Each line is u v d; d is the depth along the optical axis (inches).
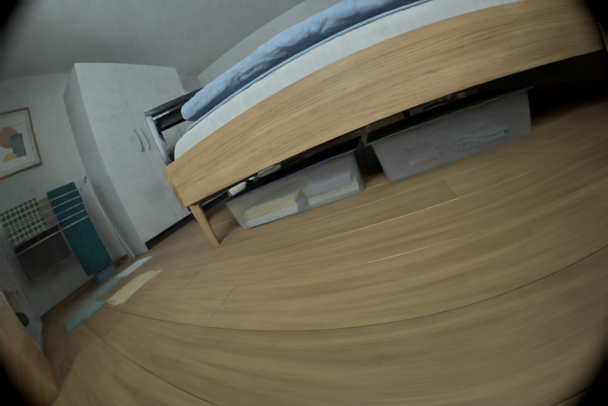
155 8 64.47
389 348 8.03
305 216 30.58
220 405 7.77
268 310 14.43
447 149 29.49
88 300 37.15
